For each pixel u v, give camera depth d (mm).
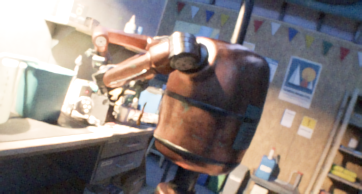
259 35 3364
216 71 871
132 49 2070
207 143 900
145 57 946
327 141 2925
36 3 1360
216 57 870
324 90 2948
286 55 3189
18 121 1027
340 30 2874
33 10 1363
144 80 1423
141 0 2135
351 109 2421
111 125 1426
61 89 1111
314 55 2998
